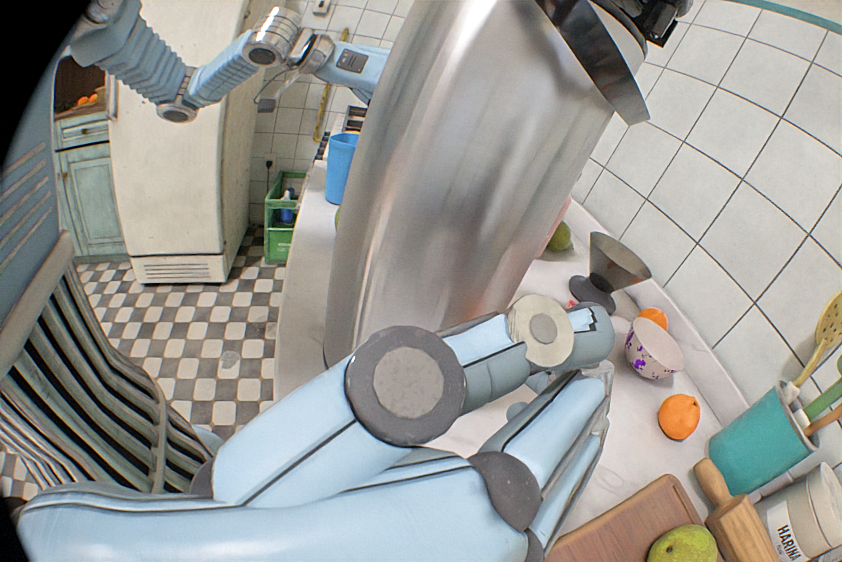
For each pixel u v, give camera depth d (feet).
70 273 0.344
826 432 0.927
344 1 2.615
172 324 2.830
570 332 0.262
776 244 1.186
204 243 3.001
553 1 0.199
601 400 0.313
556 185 0.459
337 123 2.582
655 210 1.828
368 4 2.830
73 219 1.407
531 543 0.203
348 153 1.144
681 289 1.712
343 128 2.110
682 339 1.655
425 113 0.341
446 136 0.357
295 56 0.770
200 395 2.590
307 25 2.674
